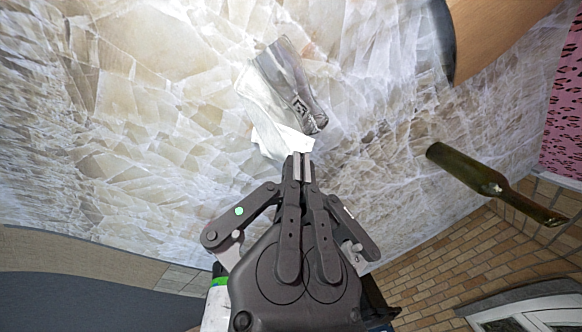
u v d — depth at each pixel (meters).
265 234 0.092
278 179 0.393
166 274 2.118
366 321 1.122
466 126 0.372
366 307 1.202
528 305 1.061
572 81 0.306
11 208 0.340
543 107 0.367
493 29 0.204
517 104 0.350
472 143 0.410
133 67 0.222
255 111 0.245
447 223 0.692
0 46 0.186
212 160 0.339
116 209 0.386
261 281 0.074
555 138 0.413
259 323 0.063
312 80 0.273
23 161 0.277
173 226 0.450
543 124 0.405
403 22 0.232
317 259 0.088
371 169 0.414
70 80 0.215
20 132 0.246
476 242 1.437
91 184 0.331
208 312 0.457
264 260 0.081
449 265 1.520
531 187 0.757
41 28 0.180
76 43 0.192
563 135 0.393
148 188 0.360
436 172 0.459
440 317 1.358
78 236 0.433
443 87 0.305
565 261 1.022
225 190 0.393
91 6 0.175
